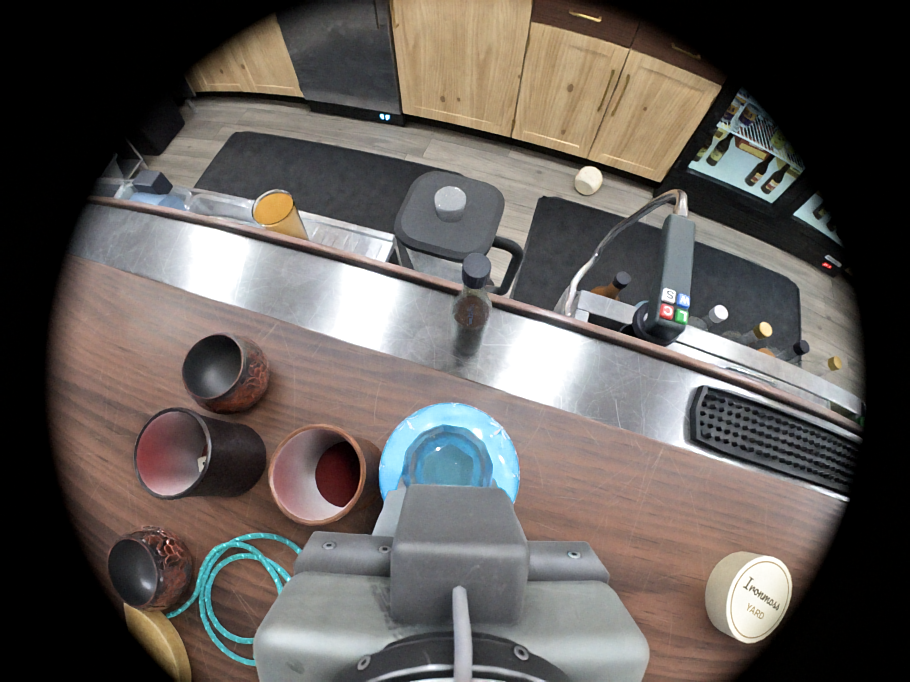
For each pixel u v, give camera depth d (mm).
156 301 425
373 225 1700
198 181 1788
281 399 394
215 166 1816
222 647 320
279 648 71
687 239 468
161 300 426
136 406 389
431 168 1797
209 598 334
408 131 1874
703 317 1593
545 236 1694
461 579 78
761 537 357
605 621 82
